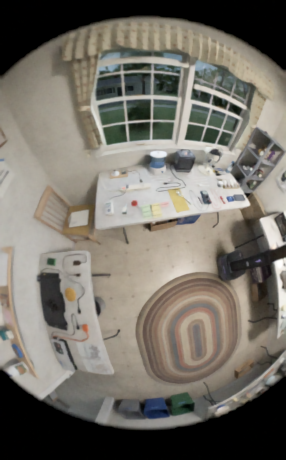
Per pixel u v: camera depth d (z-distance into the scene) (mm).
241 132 870
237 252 1333
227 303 1219
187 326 1127
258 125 684
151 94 629
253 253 1534
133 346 1003
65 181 1260
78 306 663
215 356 788
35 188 856
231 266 1214
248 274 1383
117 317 1206
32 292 587
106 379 604
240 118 721
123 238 1692
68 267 805
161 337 1070
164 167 1173
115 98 601
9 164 439
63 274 772
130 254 1593
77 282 753
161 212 976
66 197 1527
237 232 1721
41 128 553
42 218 973
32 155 726
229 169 1240
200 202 1079
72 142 843
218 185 1167
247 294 1233
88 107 526
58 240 1235
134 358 897
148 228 1761
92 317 643
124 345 1006
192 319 1171
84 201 1725
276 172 953
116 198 1092
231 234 1707
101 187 1159
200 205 1064
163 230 1747
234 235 1698
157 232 1734
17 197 602
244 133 810
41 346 322
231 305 1193
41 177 944
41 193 964
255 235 1672
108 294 1345
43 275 706
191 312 1220
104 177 1225
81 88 370
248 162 1351
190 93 562
